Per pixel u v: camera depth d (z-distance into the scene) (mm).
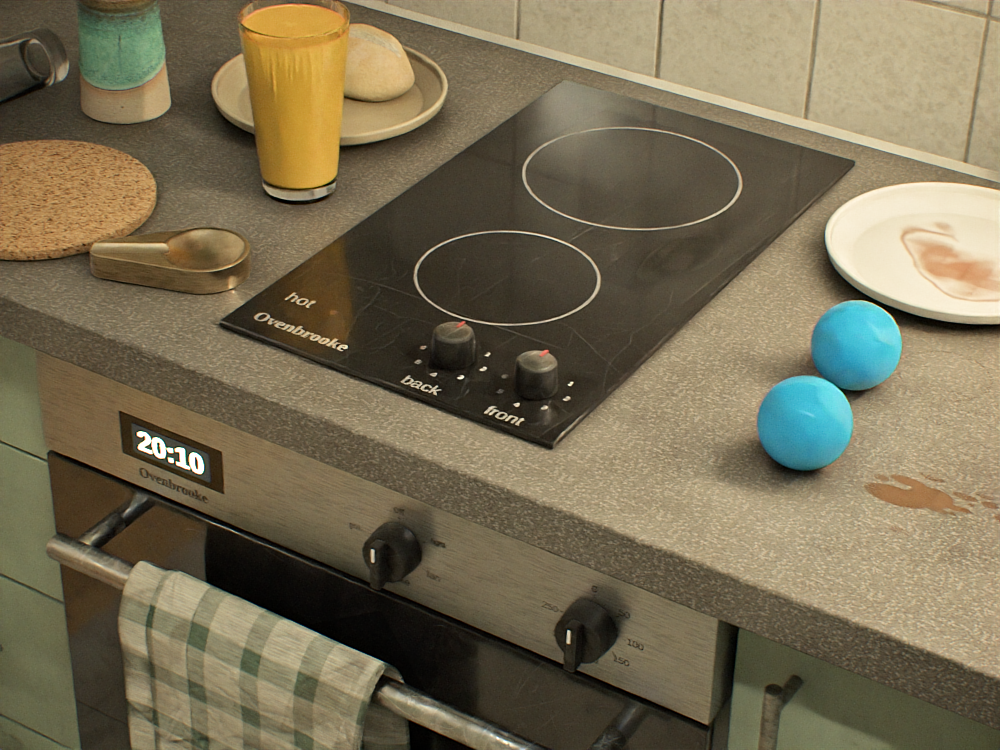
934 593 1337
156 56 1848
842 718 1408
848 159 1822
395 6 2075
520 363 1495
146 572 1612
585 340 1568
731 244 1693
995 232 1719
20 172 1759
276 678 1551
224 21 2051
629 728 1485
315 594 1603
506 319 1590
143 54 1835
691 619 1405
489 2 2012
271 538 1601
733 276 1655
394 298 1612
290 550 1603
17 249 1652
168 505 1649
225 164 1802
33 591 1849
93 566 1637
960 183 1802
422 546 1514
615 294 1624
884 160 1835
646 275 1649
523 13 1997
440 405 1496
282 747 1583
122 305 1606
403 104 1894
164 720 1649
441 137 1854
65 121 1863
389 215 1721
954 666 1284
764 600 1342
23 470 1774
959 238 1709
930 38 1784
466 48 2011
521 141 1837
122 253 1630
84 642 1797
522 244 1686
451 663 1556
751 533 1385
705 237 1702
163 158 1809
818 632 1330
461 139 1851
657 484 1428
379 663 1526
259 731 1589
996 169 1807
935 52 1787
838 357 1493
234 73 1922
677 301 1617
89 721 1849
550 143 1835
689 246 1689
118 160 1781
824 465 1424
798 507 1410
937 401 1520
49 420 1681
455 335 1523
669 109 1897
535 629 1490
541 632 1489
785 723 1438
